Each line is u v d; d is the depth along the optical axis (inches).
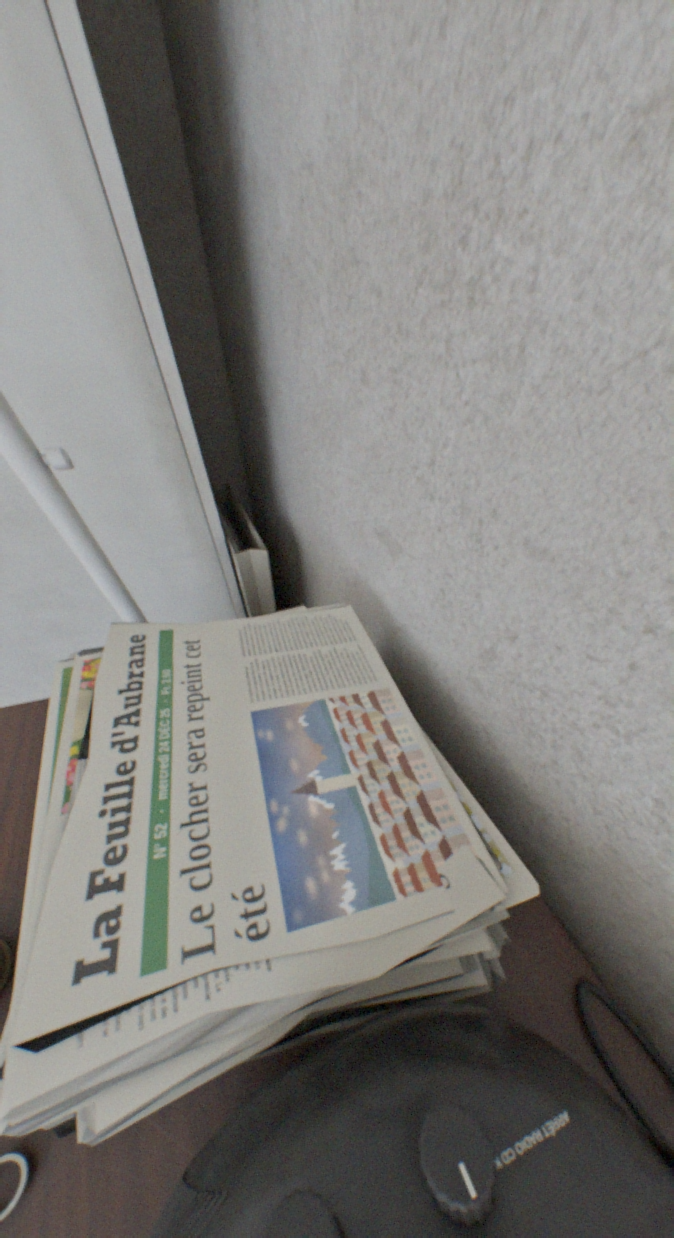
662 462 5.88
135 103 23.23
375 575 17.84
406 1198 4.63
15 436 12.25
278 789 10.05
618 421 6.27
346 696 12.58
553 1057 6.50
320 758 10.80
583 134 5.52
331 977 7.34
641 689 7.36
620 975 10.58
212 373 35.54
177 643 14.01
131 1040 6.63
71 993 6.97
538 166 6.18
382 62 8.38
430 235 8.65
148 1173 7.08
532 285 6.87
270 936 7.72
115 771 10.25
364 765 10.69
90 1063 6.42
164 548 25.19
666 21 4.47
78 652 13.91
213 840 9.03
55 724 11.53
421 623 15.04
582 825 10.10
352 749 11.06
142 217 26.85
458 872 8.73
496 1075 5.77
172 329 32.16
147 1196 6.90
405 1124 5.24
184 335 32.72
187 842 8.98
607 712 8.25
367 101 9.14
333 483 19.14
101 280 14.70
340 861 8.81
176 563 26.46
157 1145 7.32
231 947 7.56
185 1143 7.35
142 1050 6.55
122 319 15.76
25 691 32.20
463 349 8.79
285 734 11.36
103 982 7.10
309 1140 5.31
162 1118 7.56
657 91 4.71
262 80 13.31
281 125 13.08
